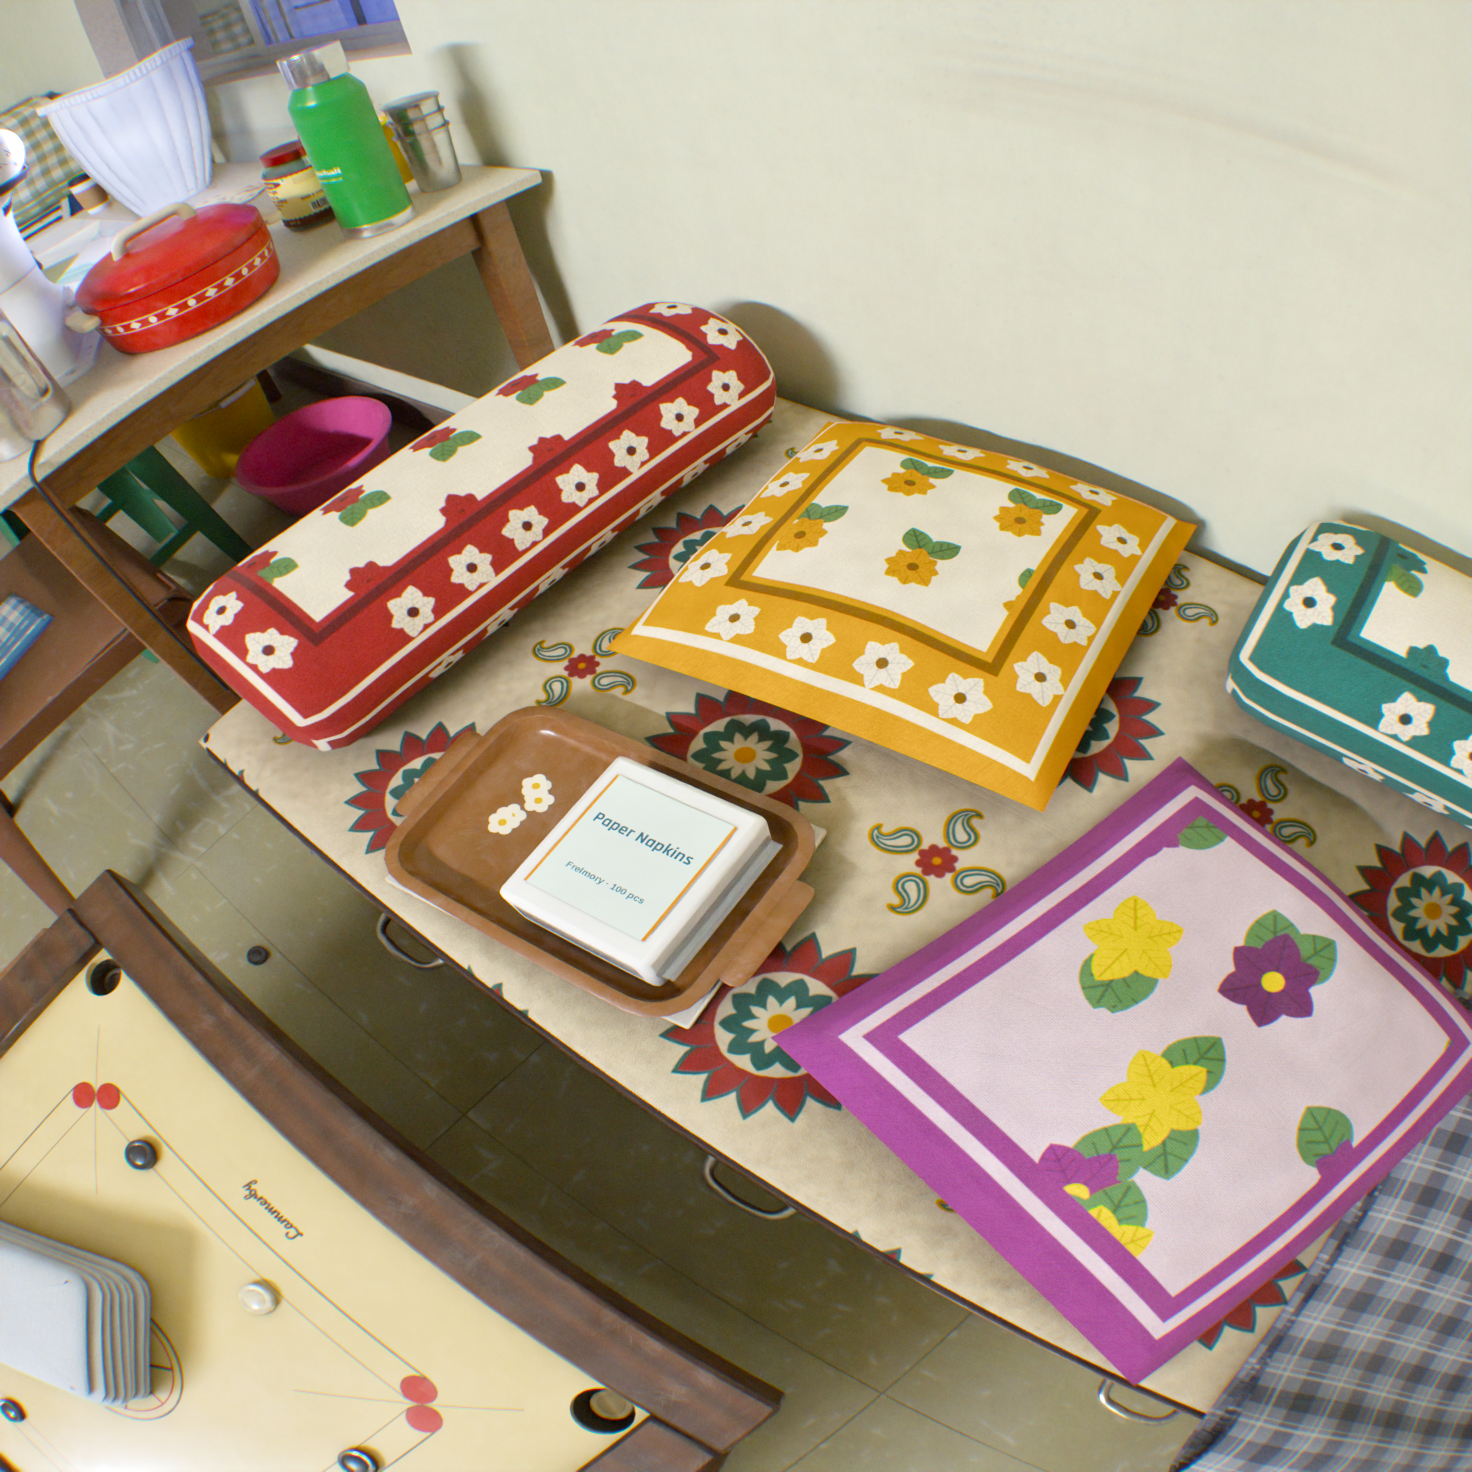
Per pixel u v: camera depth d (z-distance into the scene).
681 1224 1.007
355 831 0.831
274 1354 0.561
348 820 0.839
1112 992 0.568
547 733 0.846
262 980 1.246
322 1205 0.638
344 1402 0.536
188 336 0.852
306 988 1.232
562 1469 0.498
